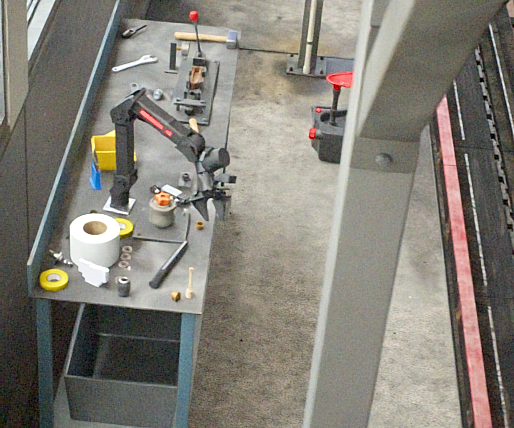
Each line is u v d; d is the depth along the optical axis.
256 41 7.214
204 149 3.970
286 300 5.304
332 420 2.508
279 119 6.519
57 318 5.044
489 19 1.480
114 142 4.443
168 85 4.905
